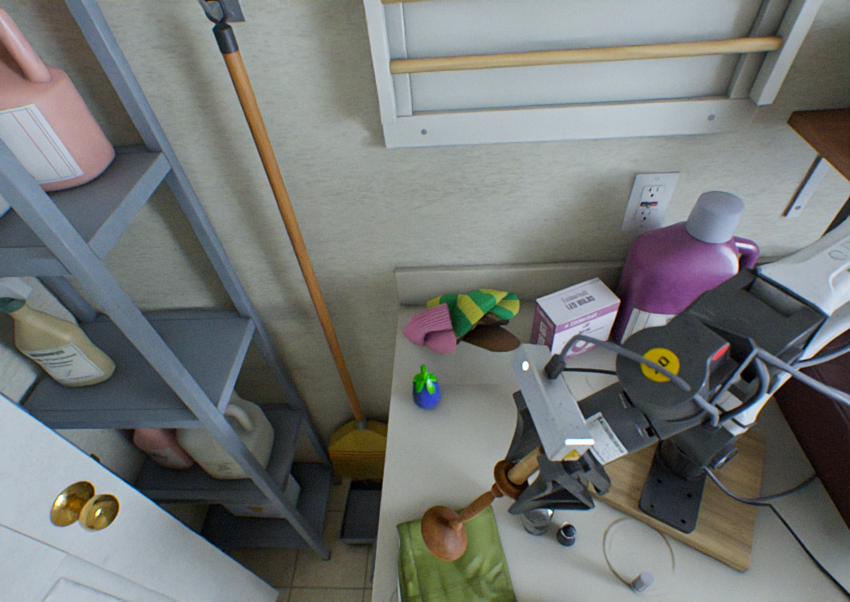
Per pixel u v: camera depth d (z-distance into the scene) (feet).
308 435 4.475
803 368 2.155
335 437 4.432
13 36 1.761
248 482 3.693
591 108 2.142
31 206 1.570
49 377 2.960
